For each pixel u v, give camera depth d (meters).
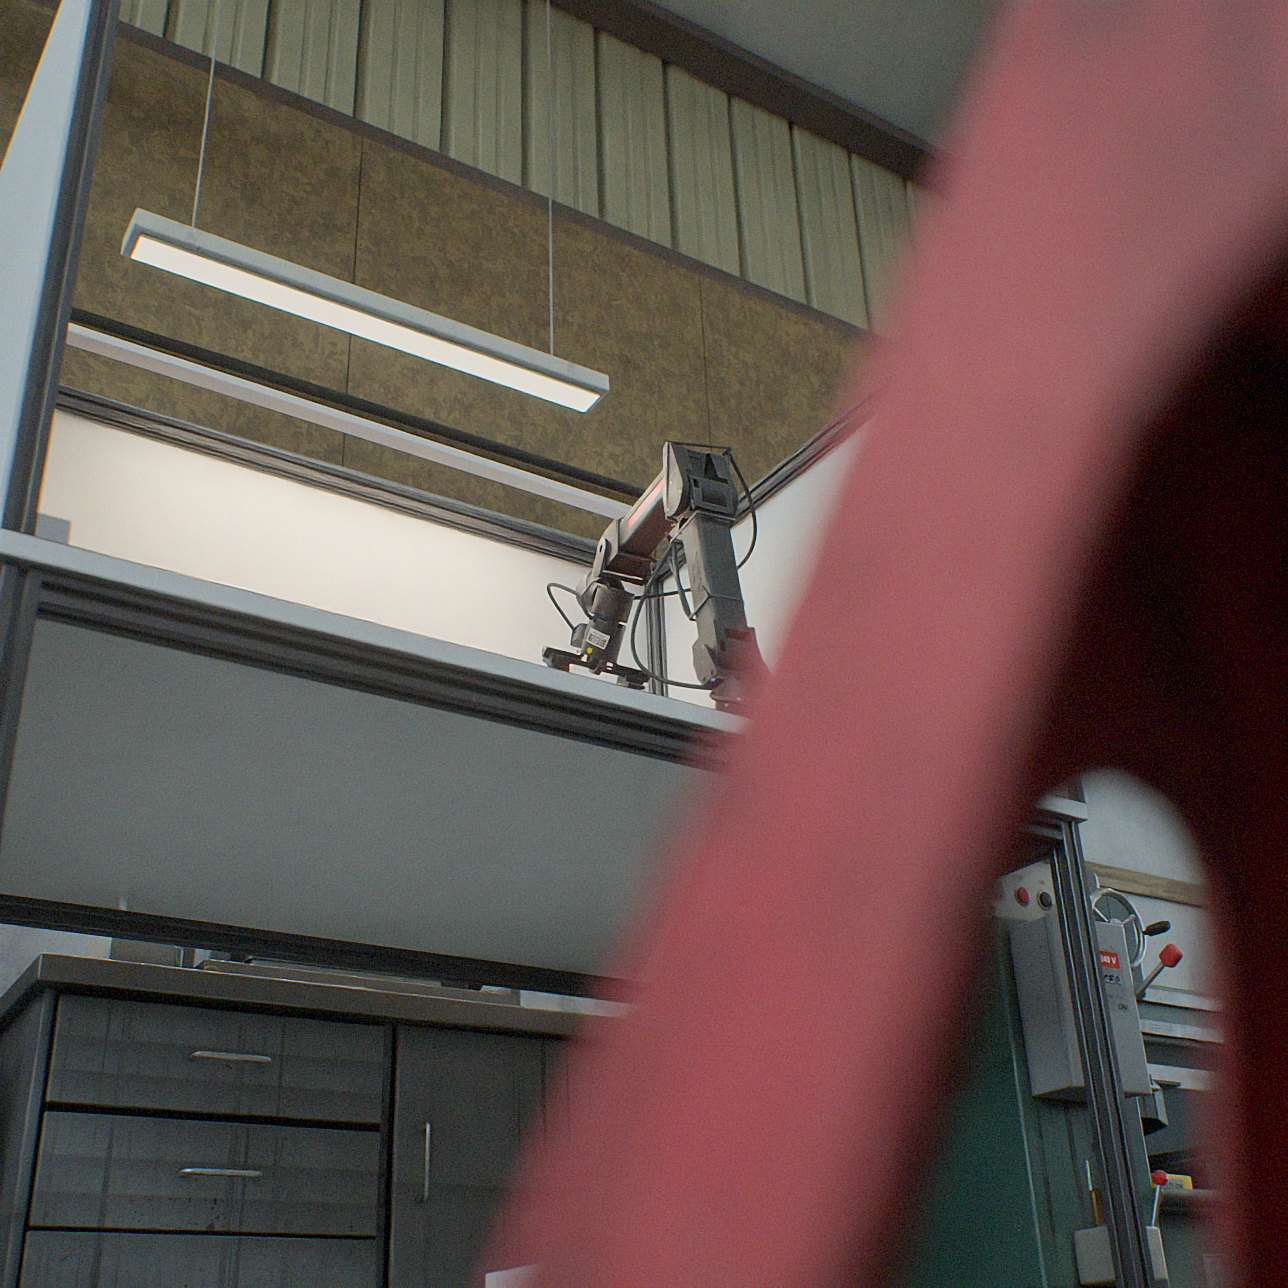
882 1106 0.100
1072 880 2.012
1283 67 0.121
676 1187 0.114
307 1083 2.563
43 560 1.367
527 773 1.846
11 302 1.624
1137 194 0.130
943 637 0.121
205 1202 2.401
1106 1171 1.868
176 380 3.858
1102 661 0.178
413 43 5.135
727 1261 0.105
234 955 2.795
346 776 1.834
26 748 1.727
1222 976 0.188
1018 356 0.133
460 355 3.734
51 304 1.474
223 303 4.030
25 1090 2.373
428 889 2.226
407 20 5.163
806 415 5.159
